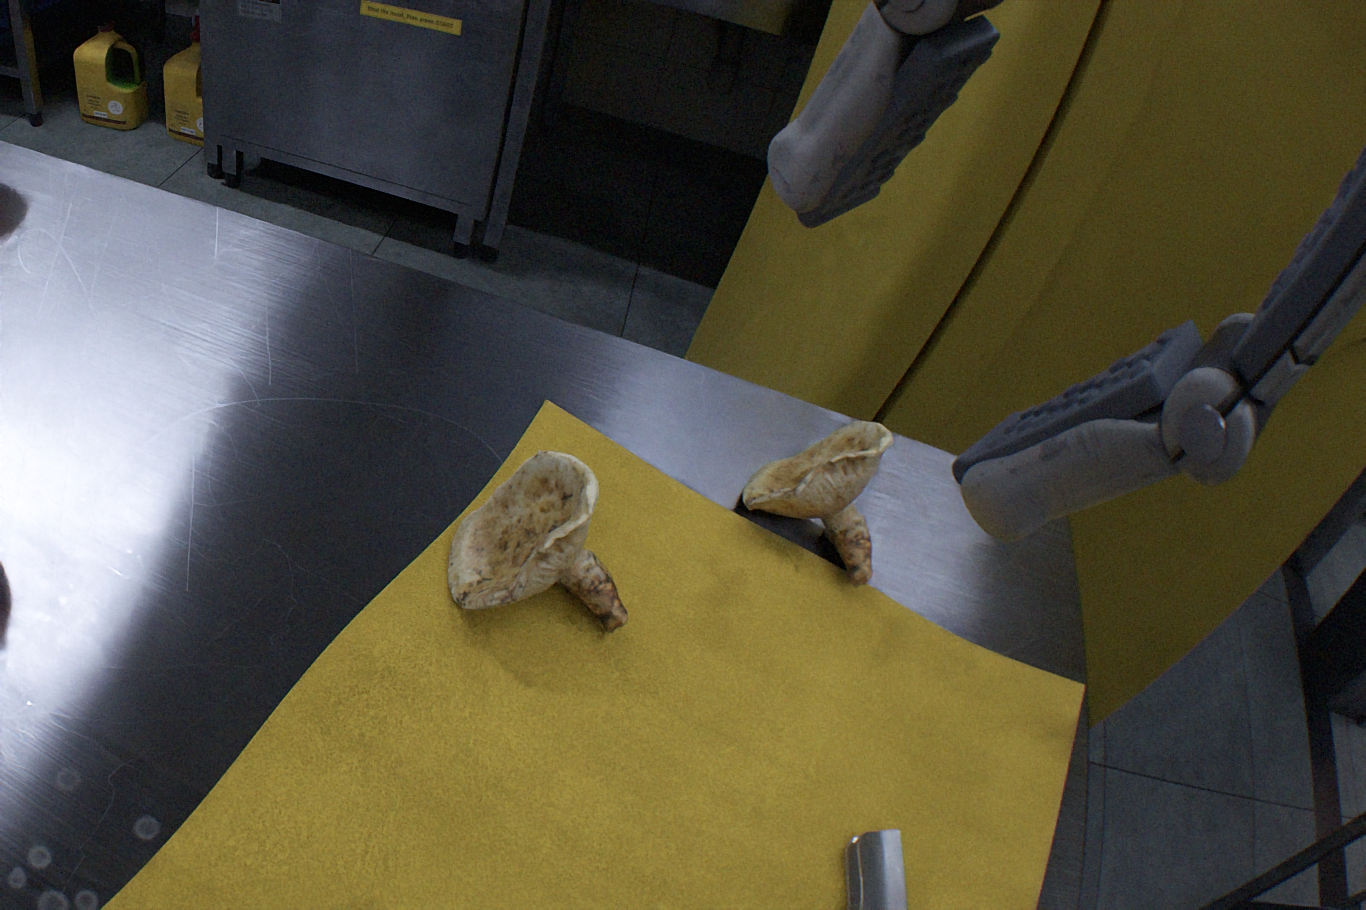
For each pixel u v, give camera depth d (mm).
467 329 380
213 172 2045
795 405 326
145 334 388
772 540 273
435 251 1796
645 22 1872
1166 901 423
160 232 449
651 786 210
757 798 199
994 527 71
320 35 1617
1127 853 536
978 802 172
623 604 262
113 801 224
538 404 341
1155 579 385
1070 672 196
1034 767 173
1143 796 592
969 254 403
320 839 211
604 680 241
